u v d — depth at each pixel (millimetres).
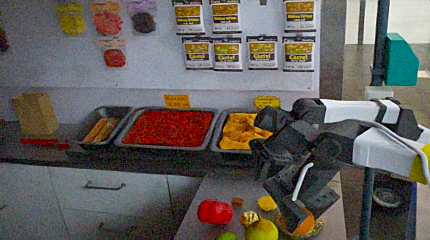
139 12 1383
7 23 1529
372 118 961
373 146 570
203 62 1362
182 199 1335
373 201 2141
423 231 930
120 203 1411
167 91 1522
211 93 1482
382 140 575
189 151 1289
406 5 5586
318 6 1255
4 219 1605
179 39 1393
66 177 1416
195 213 1041
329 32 1283
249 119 1343
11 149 1488
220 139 1311
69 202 1471
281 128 980
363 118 960
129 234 1472
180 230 979
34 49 1554
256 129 1290
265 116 948
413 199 1337
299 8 1210
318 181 676
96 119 1532
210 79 1435
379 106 953
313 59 1251
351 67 4811
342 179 2473
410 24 5684
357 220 2090
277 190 711
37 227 1579
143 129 1398
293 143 689
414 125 951
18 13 1498
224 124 1387
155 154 1344
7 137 1598
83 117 1673
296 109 961
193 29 1288
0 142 1556
